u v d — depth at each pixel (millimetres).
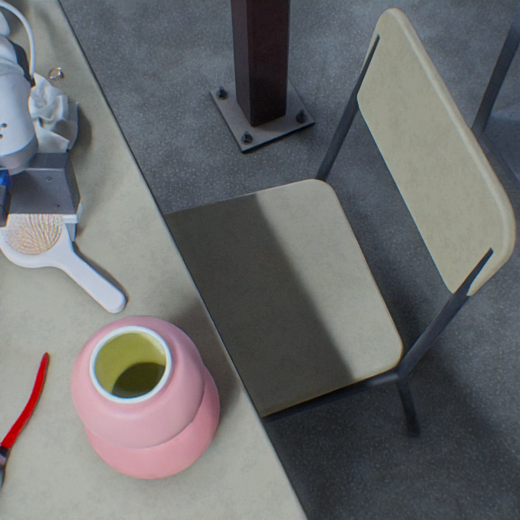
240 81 1942
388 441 1705
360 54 2140
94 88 1174
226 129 2037
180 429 791
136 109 2062
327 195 1434
